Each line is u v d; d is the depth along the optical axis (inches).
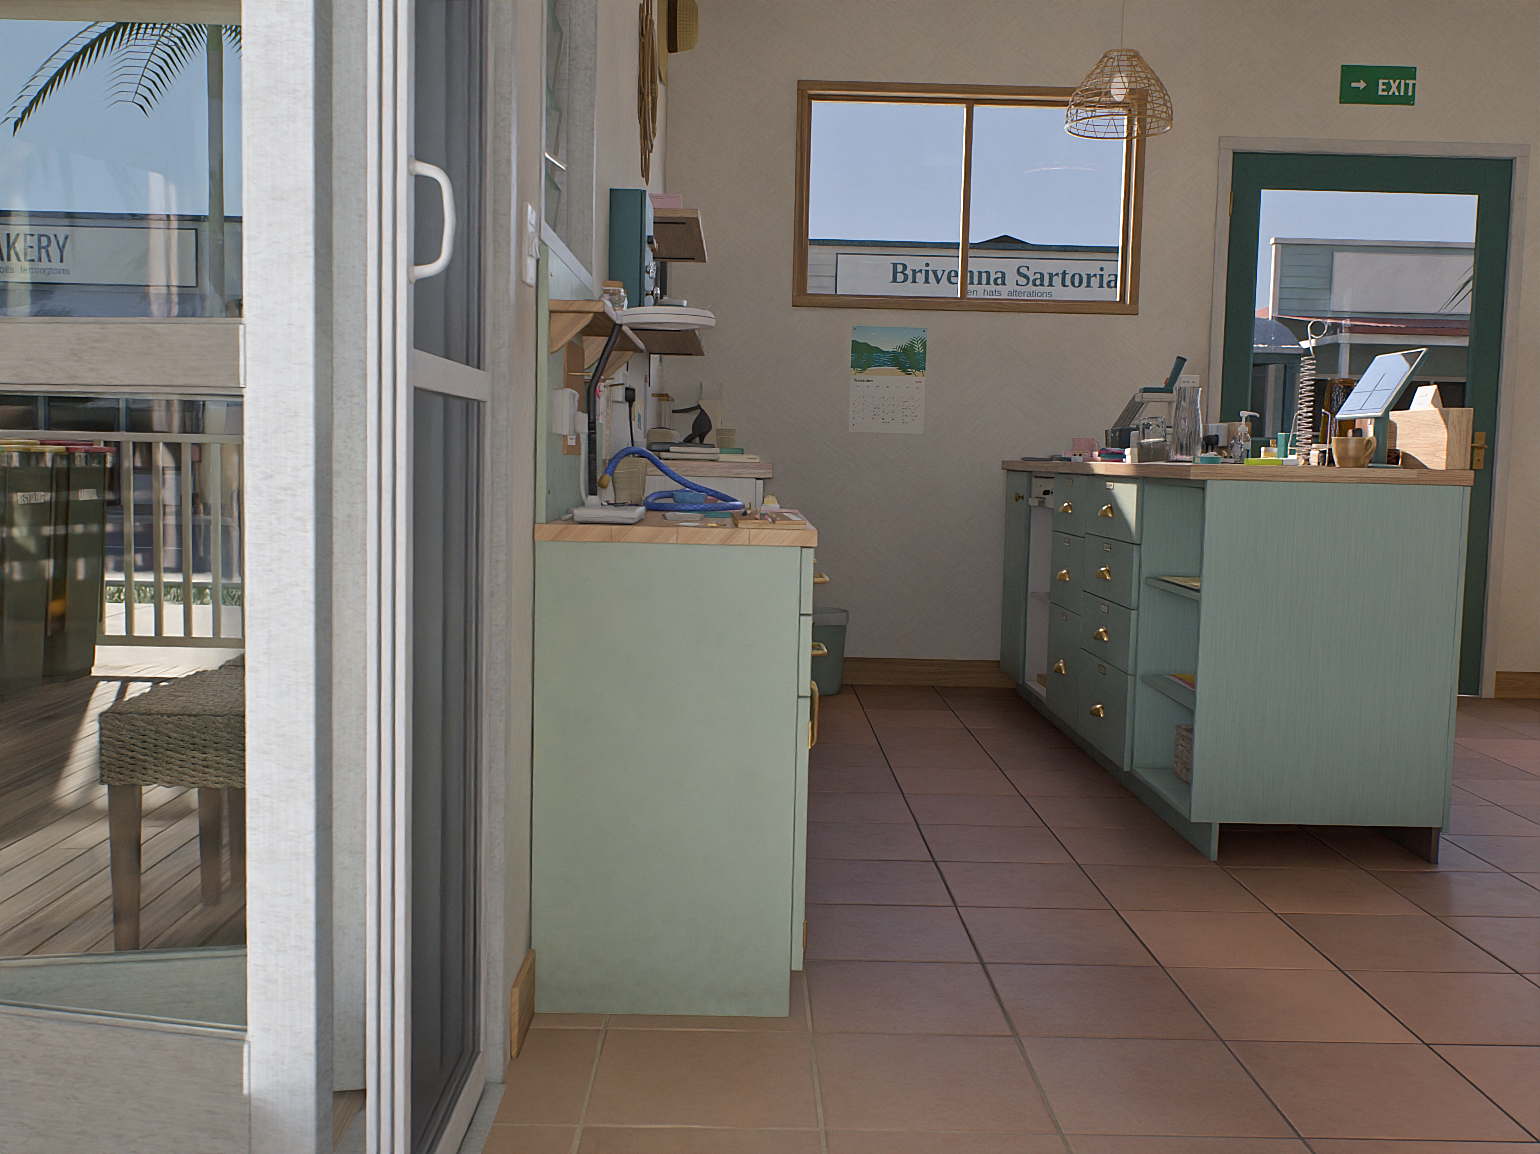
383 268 57.74
